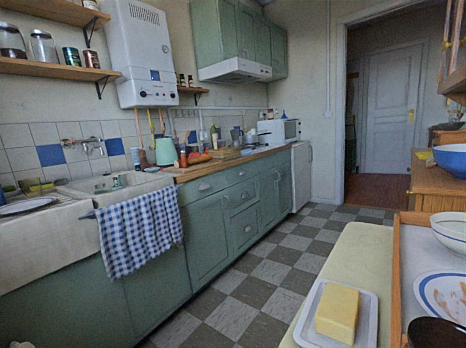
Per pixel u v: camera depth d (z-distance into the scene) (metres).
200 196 1.416
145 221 1.024
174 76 1.617
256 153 1.872
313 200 3.071
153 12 1.455
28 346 0.507
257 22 2.238
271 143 2.627
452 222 0.554
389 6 2.130
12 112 1.131
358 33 3.837
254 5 2.721
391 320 0.339
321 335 0.380
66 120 1.311
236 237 1.759
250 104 2.801
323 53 2.571
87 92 1.386
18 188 1.145
